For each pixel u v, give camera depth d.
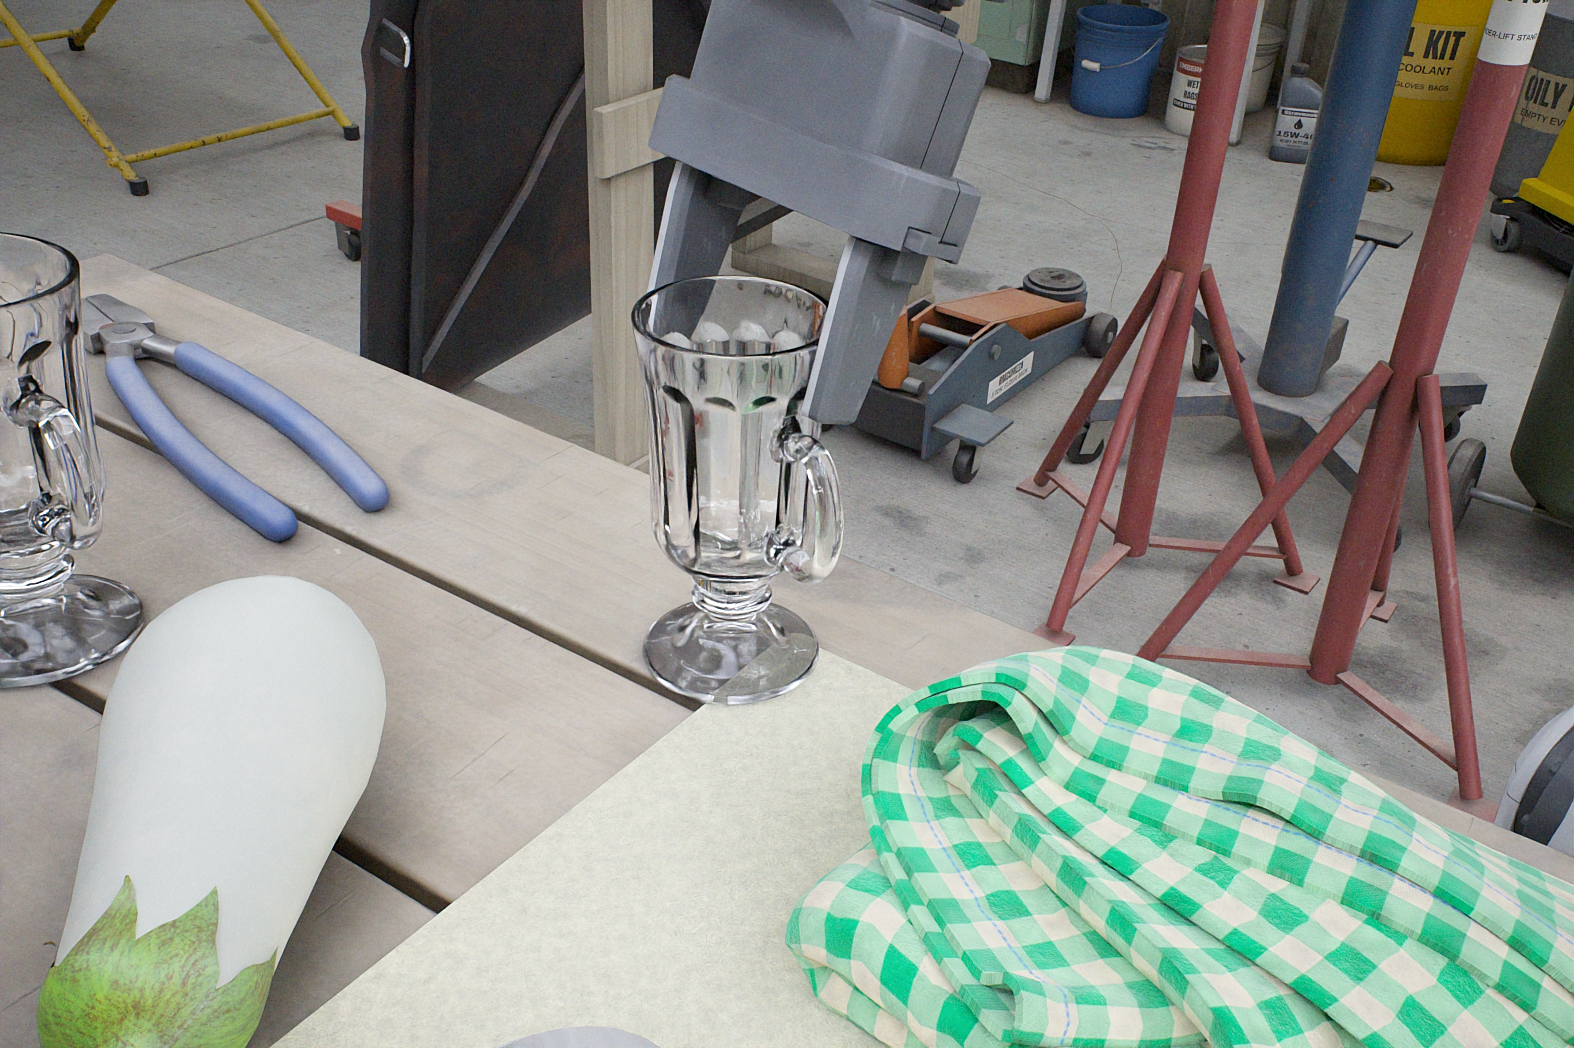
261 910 0.423
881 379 2.460
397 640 0.592
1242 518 2.446
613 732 0.553
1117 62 4.149
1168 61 4.660
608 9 2.038
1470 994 0.425
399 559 0.644
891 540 2.329
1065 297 2.864
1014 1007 0.412
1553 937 0.441
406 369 2.448
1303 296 2.453
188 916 0.405
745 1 0.506
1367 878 0.445
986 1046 0.407
